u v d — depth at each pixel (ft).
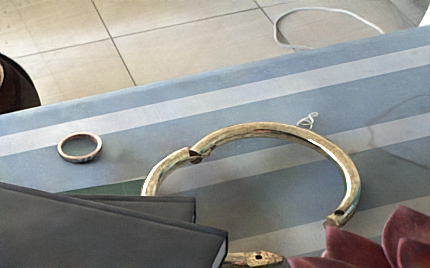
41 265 0.859
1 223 0.911
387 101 1.337
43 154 1.322
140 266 0.842
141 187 1.191
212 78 1.426
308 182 1.219
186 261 0.840
